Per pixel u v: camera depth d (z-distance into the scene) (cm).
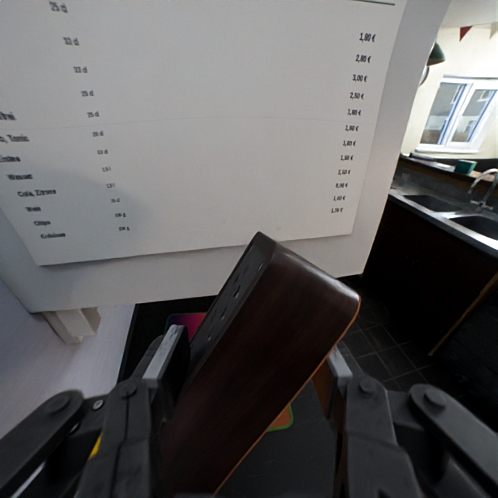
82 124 12.8
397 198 155.2
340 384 7.0
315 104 15.0
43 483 5.3
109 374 33.5
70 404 5.5
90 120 12.7
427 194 167.0
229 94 13.7
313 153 17.0
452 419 5.0
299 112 15.1
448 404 5.4
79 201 15.2
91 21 10.5
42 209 14.9
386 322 167.7
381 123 16.7
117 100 12.5
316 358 7.8
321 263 23.7
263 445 29.0
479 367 111.4
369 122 16.4
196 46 11.9
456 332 122.3
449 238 121.7
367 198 20.4
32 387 19.0
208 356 7.5
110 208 16.1
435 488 5.2
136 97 12.7
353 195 19.8
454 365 124.3
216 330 9.2
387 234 172.5
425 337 140.6
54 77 11.3
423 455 5.4
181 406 7.8
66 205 15.1
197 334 13.6
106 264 18.7
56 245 16.5
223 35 11.9
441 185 170.7
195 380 7.6
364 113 15.9
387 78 14.9
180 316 49.9
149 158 14.8
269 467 26.8
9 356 17.3
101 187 15.1
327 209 20.0
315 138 16.4
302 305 7.5
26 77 11.1
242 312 7.4
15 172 13.3
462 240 110.9
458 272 117.8
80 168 14.1
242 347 7.5
